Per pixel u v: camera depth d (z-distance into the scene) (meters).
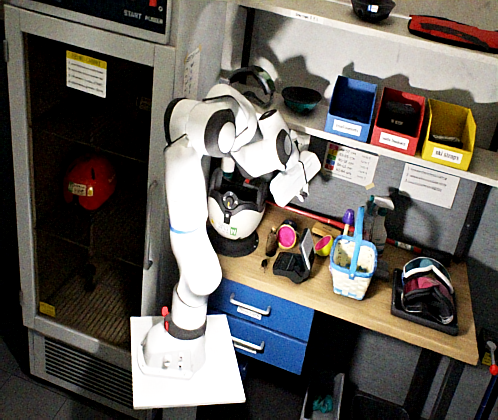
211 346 1.779
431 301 1.901
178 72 1.730
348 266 1.992
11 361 2.592
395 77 2.020
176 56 1.684
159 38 1.645
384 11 1.702
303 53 2.093
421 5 1.904
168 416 1.761
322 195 2.286
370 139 1.887
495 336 1.907
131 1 1.628
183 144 1.407
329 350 2.566
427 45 1.649
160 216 1.885
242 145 1.743
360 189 2.224
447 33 1.660
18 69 1.843
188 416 1.779
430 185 2.122
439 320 1.831
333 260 1.858
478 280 2.210
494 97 1.941
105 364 2.294
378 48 2.001
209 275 1.462
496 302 2.221
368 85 2.002
